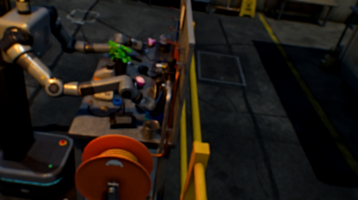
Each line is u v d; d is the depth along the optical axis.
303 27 6.135
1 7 1.667
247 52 4.805
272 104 3.689
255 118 3.404
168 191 2.440
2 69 1.763
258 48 4.991
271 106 3.651
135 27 4.978
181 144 2.241
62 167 2.172
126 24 5.024
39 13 1.715
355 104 3.962
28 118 2.182
